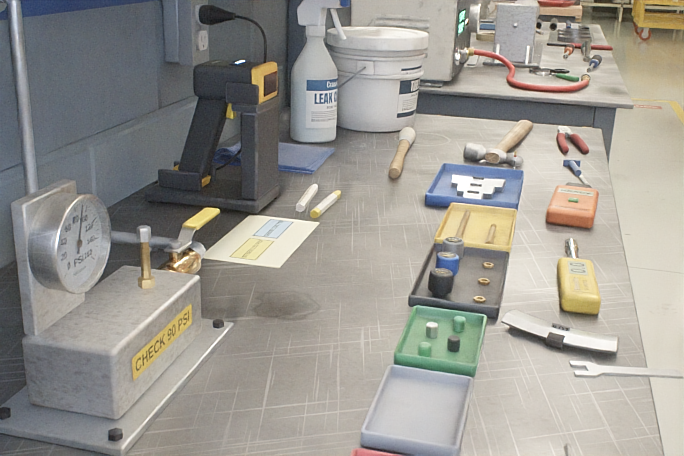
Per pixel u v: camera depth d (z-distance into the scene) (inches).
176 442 24.37
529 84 81.49
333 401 26.83
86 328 25.35
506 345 31.00
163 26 49.01
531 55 97.71
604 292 36.10
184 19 48.40
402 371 28.07
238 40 60.98
